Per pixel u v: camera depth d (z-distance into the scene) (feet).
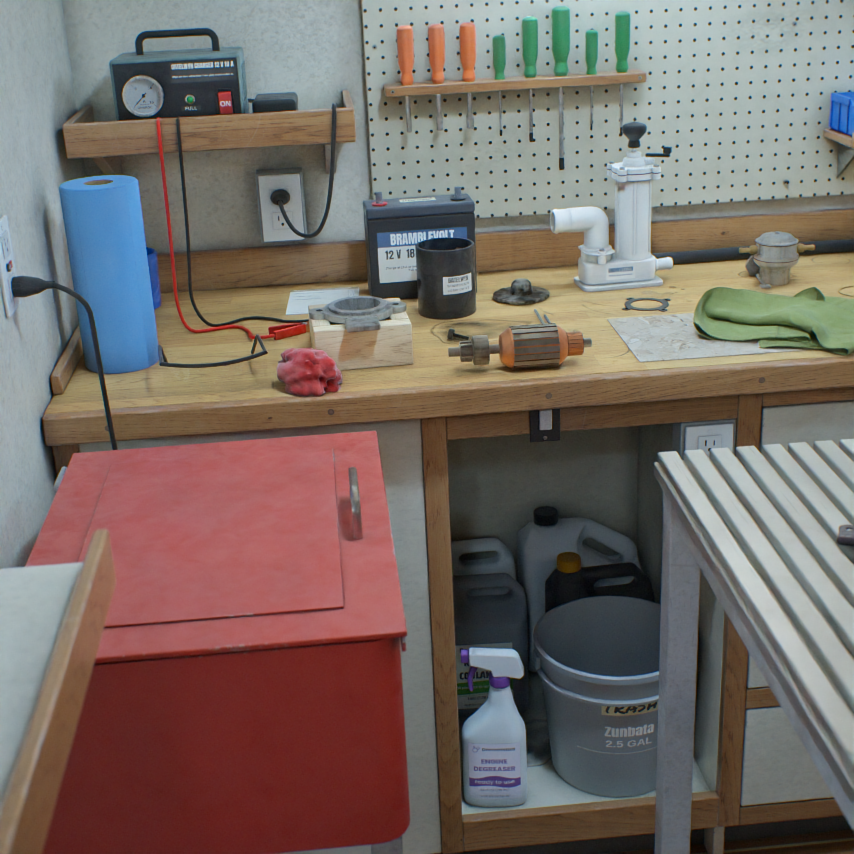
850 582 3.930
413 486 6.105
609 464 8.220
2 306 5.214
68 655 2.768
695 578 4.970
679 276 7.383
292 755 3.997
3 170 5.400
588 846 7.243
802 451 4.875
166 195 6.614
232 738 3.956
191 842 4.082
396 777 4.085
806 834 7.343
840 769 3.169
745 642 4.012
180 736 3.937
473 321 6.750
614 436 8.152
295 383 5.810
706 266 7.559
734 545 4.190
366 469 5.018
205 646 3.840
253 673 3.880
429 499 6.126
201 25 7.082
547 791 7.151
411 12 7.080
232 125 6.549
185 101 6.615
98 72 7.124
